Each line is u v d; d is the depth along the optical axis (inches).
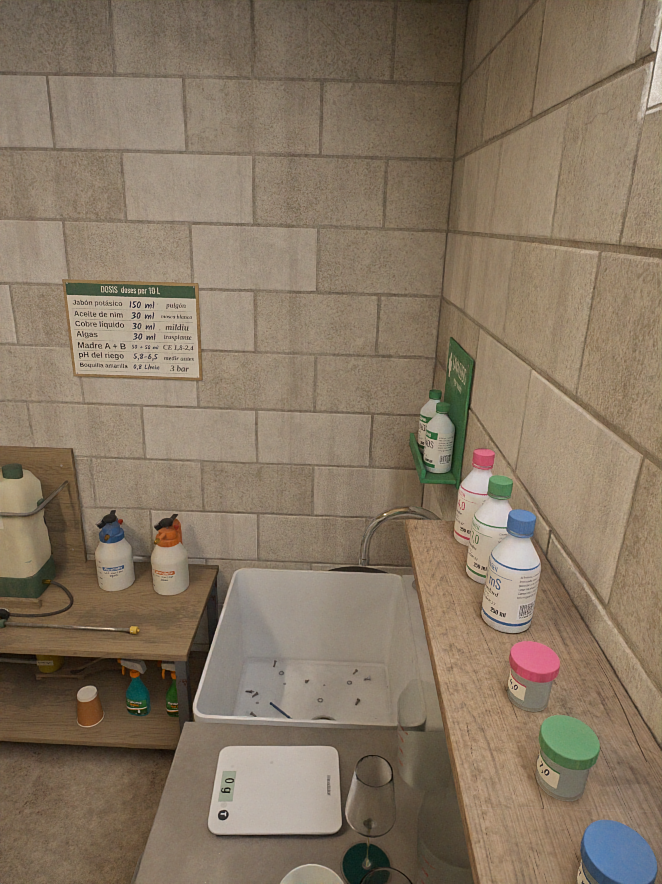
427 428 60.93
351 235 72.32
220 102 67.64
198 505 85.61
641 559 24.44
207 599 81.31
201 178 70.49
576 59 33.17
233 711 63.70
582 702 24.14
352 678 69.09
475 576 31.96
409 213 71.26
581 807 19.72
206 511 86.10
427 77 66.25
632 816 19.45
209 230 72.51
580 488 30.76
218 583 90.11
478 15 59.24
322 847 37.17
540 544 36.34
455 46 65.15
